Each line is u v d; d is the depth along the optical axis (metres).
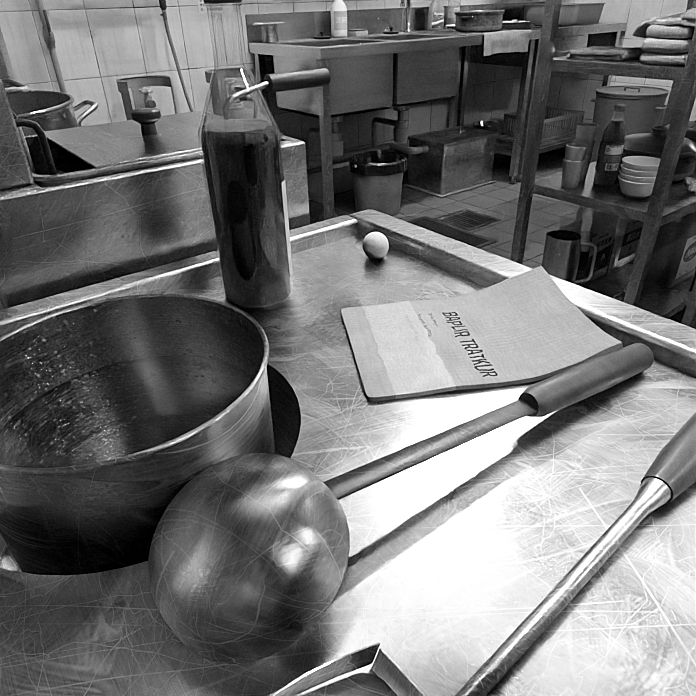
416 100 2.845
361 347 0.491
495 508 0.340
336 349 0.499
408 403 0.430
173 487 0.326
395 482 0.360
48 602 0.294
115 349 0.480
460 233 2.829
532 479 0.360
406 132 3.099
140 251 0.624
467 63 3.618
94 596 0.296
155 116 0.697
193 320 0.472
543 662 0.261
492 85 3.920
